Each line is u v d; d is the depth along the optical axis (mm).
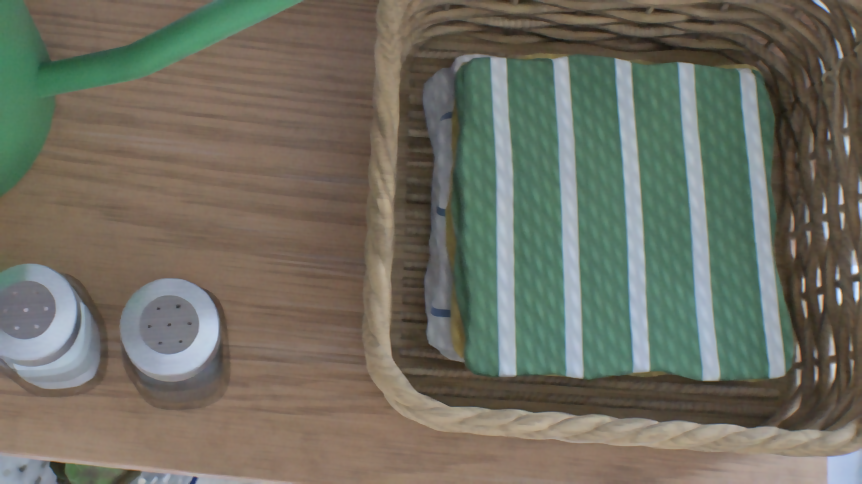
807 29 516
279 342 527
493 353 481
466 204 495
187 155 550
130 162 549
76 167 549
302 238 539
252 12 432
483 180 497
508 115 506
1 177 527
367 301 453
